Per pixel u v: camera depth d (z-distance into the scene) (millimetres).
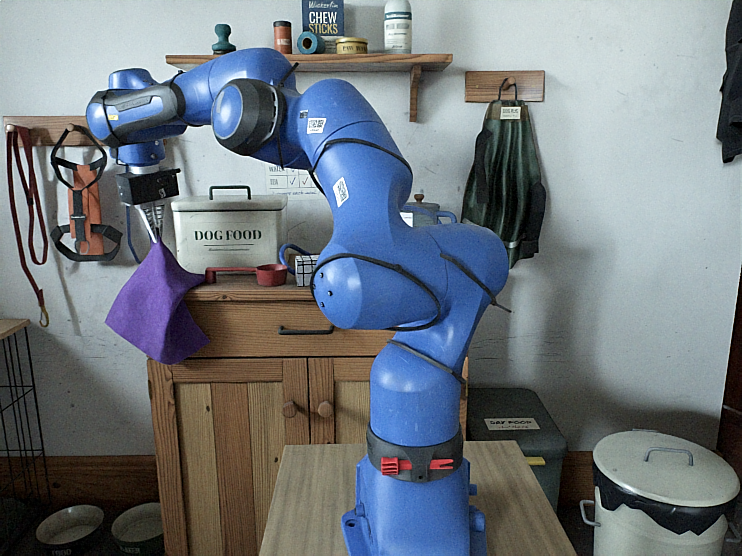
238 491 1353
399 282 594
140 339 1237
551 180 1609
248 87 754
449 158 1593
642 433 1362
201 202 1318
